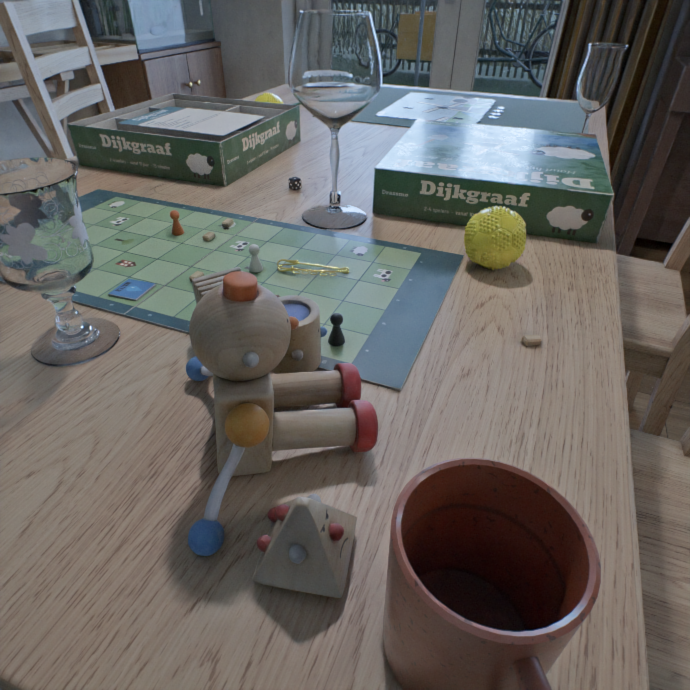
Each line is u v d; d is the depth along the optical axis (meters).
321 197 0.750
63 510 0.311
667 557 0.608
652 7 1.920
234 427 0.275
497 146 0.753
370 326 0.473
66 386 0.403
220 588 0.273
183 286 0.528
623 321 1.026
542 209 0.627
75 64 1.614
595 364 0.435
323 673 0.240
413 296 0.518
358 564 0.285
